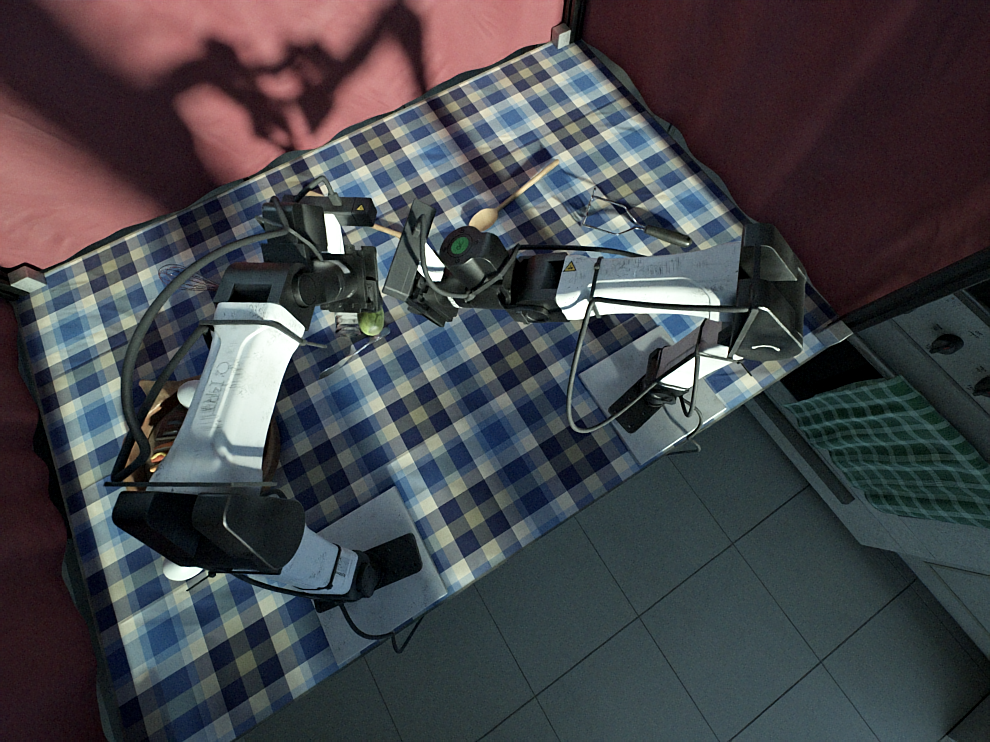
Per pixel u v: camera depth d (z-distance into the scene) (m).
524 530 0.697
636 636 1.283
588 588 1.325
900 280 0.679
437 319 0.563
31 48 0.592
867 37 0.559
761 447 1.453
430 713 1.230
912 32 0.522
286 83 0.803
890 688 1.233
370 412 0.762
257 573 0.360
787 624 1.287
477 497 0.714
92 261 0.868
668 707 1.226
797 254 0.846
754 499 1.401
